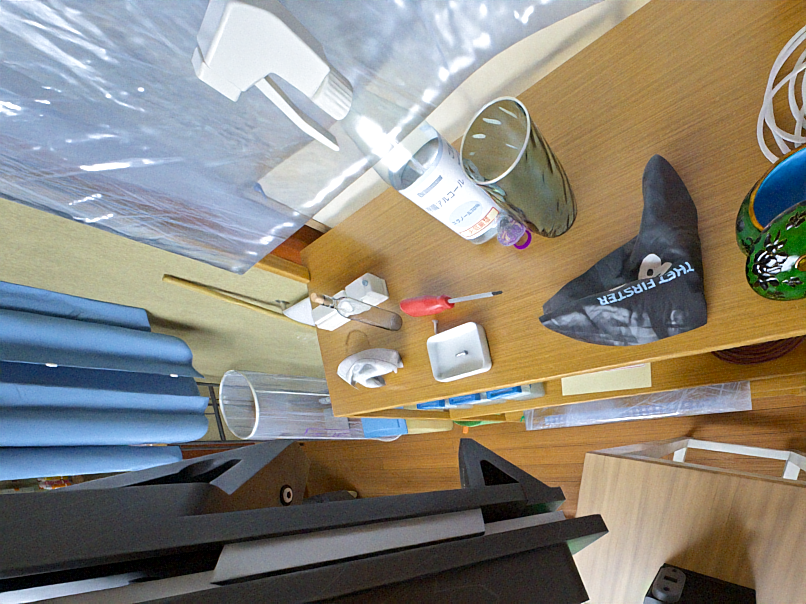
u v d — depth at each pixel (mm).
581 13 303
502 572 62
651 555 318
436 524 63
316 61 202
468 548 60
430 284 428
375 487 1812
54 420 649
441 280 418
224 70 198
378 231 460
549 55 334
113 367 721
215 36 184
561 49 329
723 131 257
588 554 352
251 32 185
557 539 70
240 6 175
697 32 256
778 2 232
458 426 1440
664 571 281
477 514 69
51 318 657
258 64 199
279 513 52
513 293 371
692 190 273
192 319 825
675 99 269
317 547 52
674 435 1008
